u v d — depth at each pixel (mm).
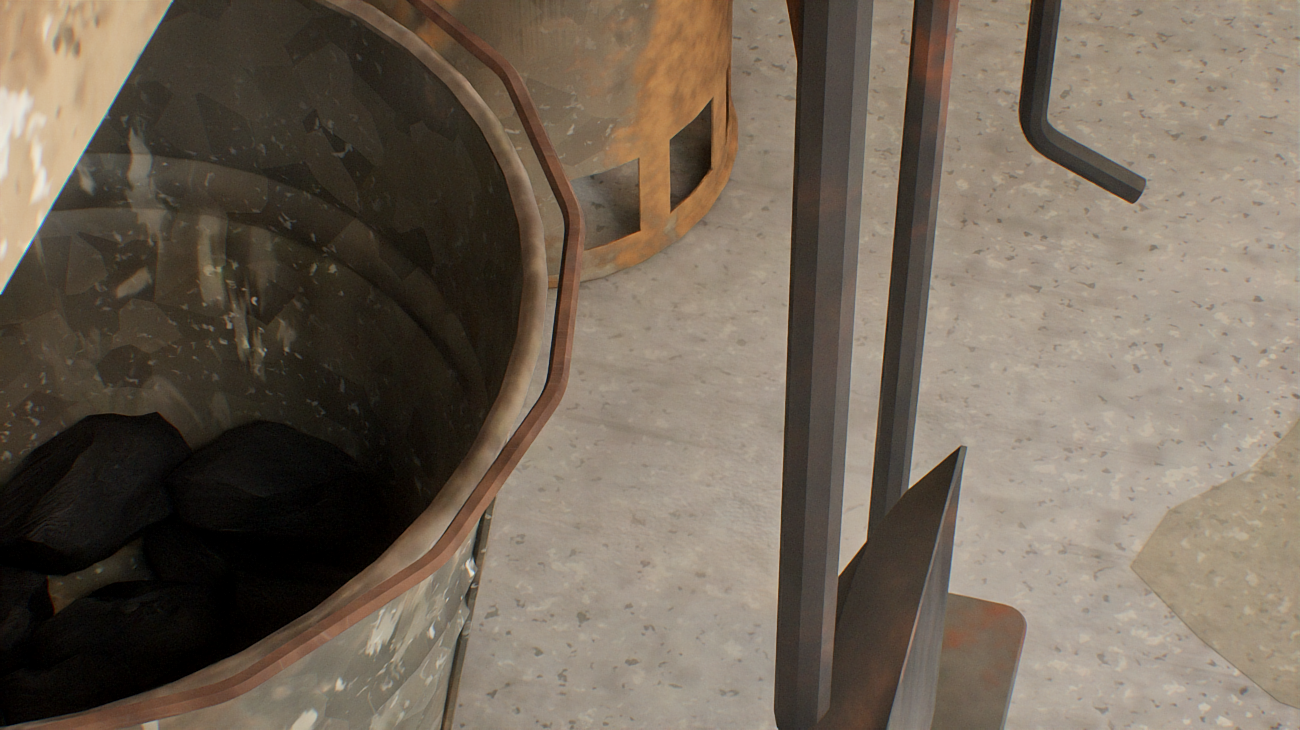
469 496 693
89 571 982
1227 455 1045
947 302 1098
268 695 693
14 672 887
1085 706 969
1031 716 966
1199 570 1008
